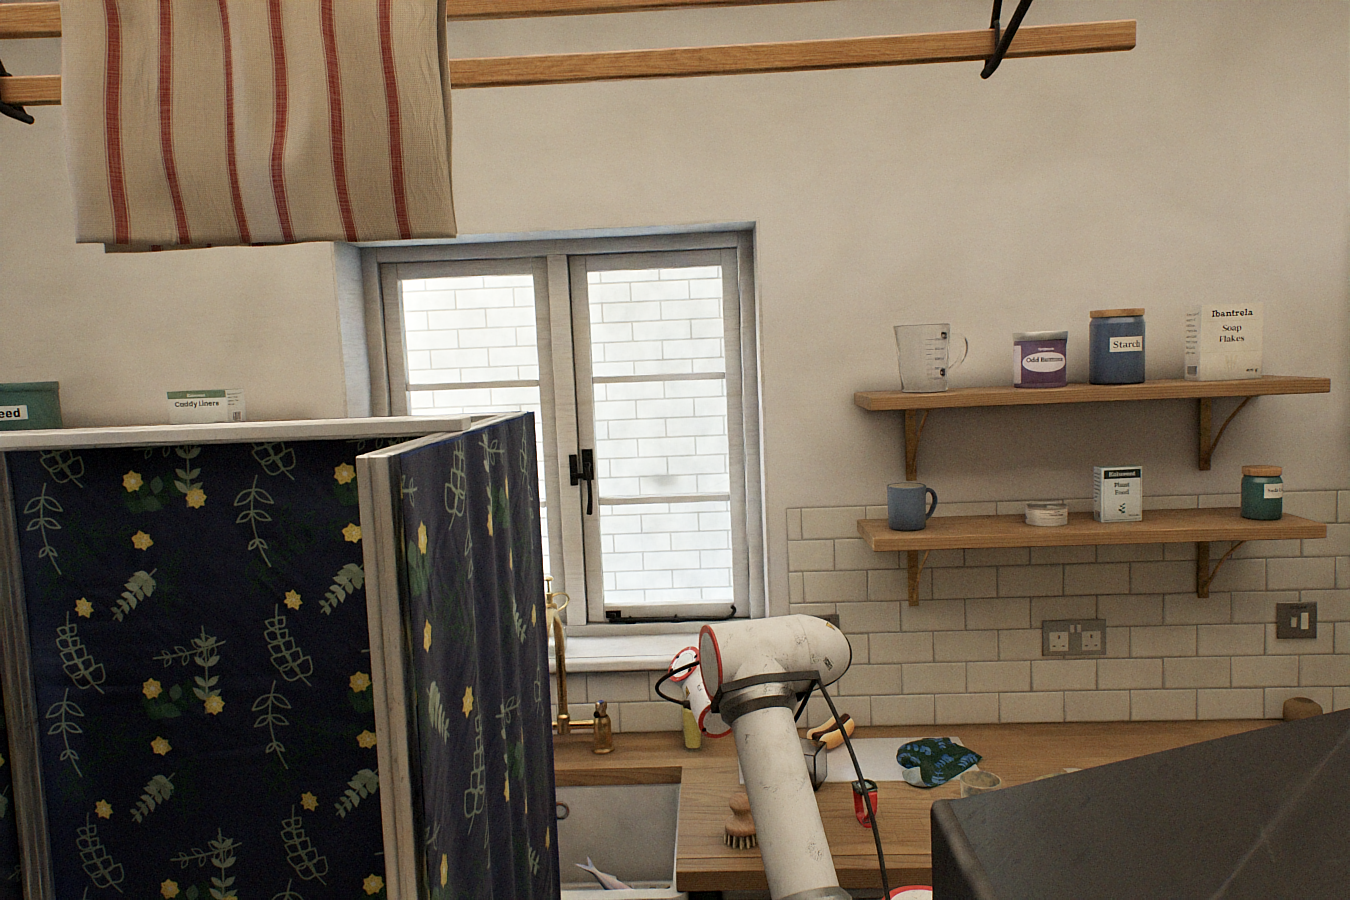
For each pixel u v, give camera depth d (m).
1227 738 0.169
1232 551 2.092
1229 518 2.074
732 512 2.452
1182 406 2.198
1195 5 2.108
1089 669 2.264
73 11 0.893
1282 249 2.155
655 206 2.190
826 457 2.237
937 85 2.142
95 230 0.909
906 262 2.184
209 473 1.512
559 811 2.134
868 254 2.185
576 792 2.129
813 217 2.181
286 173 0.883
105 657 1.553
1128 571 2.238
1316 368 2.180
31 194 2.234
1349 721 0.152
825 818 1.866
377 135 0.896
